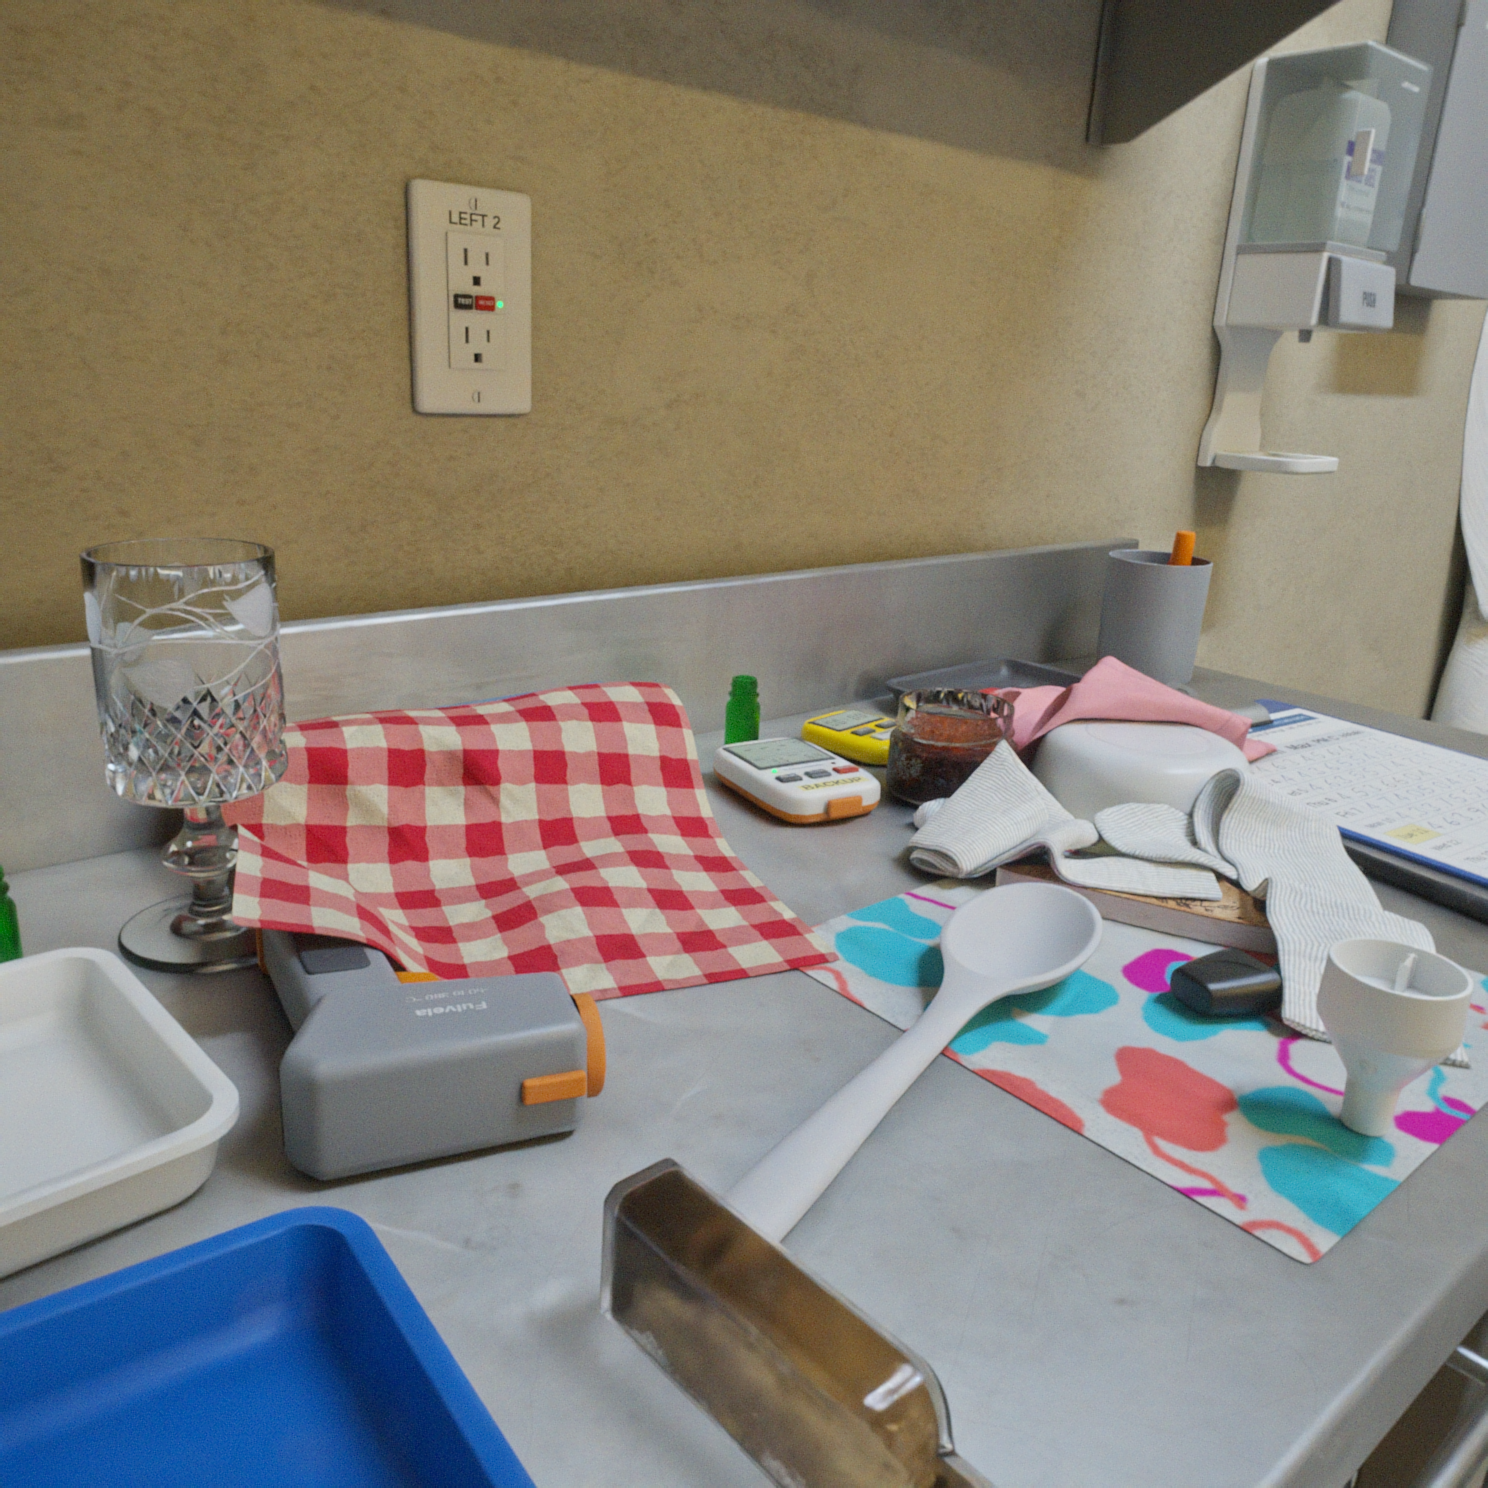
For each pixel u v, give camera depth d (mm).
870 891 582
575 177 676
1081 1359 313
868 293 841
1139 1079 437
